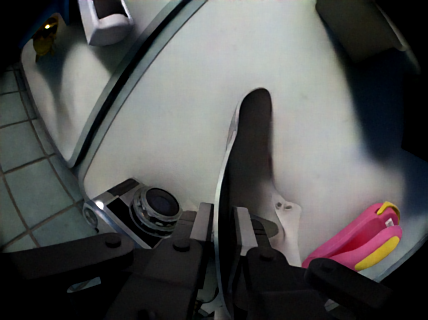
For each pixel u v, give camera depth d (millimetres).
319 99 166
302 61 161
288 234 171
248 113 150
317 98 166
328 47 148
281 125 184
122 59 212
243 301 53
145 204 182
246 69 179
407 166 146
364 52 110
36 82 288
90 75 236
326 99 164
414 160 141
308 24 147
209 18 173
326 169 181
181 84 202
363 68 141
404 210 156
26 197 221
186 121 212
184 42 188
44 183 264
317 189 188
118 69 217
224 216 93
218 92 193
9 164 217
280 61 167
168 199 208
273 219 158
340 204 184
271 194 188
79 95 251
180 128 216
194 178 226
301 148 184
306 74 163
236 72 183
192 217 87
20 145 254
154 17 188
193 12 174
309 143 180
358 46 114
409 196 151
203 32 180
